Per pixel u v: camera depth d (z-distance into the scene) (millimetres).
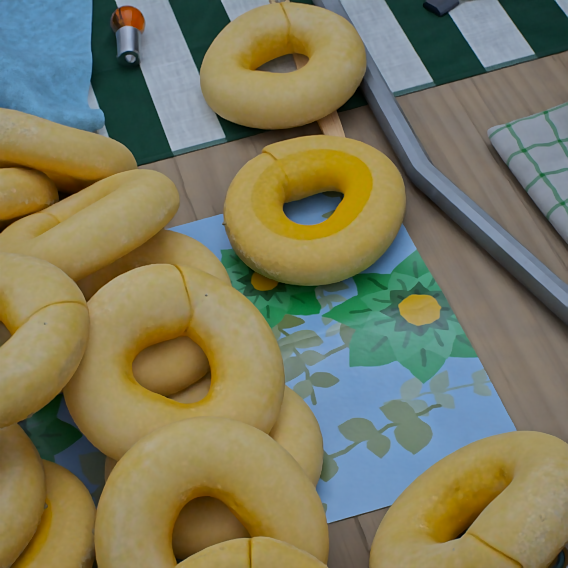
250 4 904
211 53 833
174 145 816
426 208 762
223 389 618
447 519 593
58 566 586
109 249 642
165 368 641
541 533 529
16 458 601
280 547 555
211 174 797
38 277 606
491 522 536
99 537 575
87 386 608
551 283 696
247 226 725
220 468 578
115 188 688
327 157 753
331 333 702
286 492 579
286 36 837
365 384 681
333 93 793
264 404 618
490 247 723
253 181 747
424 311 707
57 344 584
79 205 705
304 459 624
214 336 627
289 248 711
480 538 535
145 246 686
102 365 612
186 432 582
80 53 860
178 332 632
